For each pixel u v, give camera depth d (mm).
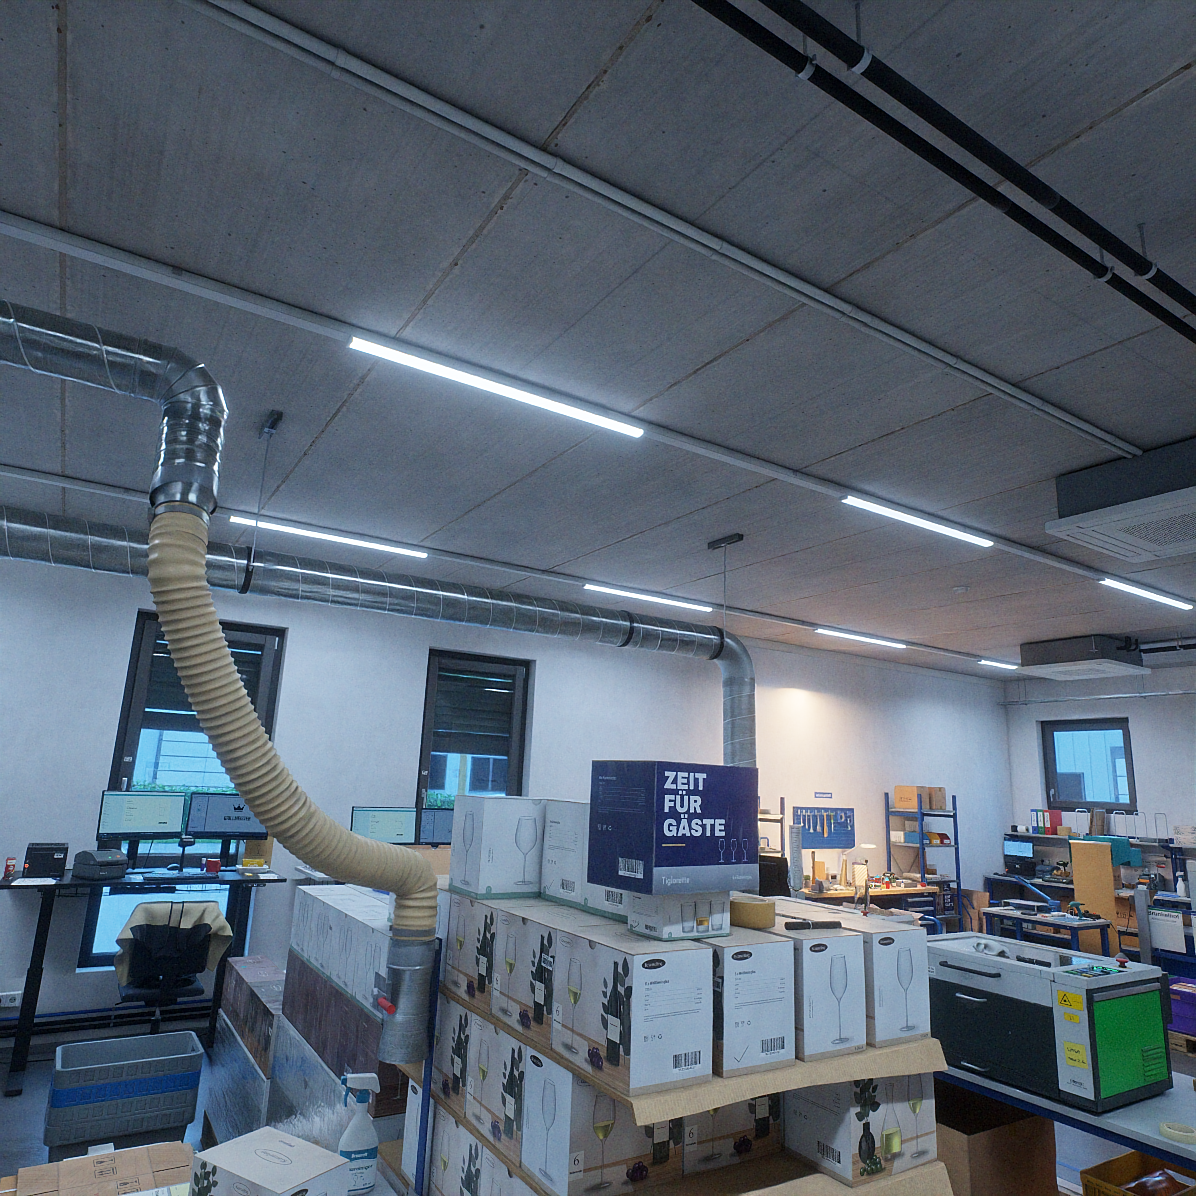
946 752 10824
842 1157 1613
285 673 6486
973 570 6175
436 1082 1977
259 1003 3595
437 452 4373
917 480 4468
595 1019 1474
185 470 1686
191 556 1626
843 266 2690
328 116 2164
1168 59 1897
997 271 2678
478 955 1893
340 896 3148
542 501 5059
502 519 5442
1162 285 2440
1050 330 2999
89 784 5665
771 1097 1744
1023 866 10722
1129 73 1937
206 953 5241
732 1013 1502
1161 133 2102
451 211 2506
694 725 8618
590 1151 1502
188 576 1609
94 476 4960
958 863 9767
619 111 2109
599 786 1638
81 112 2186
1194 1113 2769
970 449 4045
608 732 8026
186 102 2138
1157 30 1827
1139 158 2187
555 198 2434
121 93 2118
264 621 6465
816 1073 1553
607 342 3213
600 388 3589
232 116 2177
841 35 1699
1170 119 2059
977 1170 3063
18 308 1632
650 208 2418
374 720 6805
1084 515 4091
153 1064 3766
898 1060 1674
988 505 4807
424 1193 1938
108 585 5926
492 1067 1760
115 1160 2854
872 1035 1695
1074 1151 4469
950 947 3272
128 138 2269
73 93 2125
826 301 2820
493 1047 1769
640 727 8241
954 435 3897
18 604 5617
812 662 9736
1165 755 9936
